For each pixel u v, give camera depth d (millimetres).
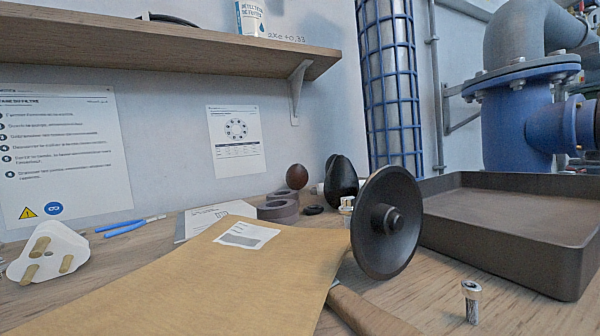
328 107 708
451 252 175
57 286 200
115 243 308
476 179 378
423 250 197
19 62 381
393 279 160
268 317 124
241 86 576
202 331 124
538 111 452
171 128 503
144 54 408
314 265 164
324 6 692
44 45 343
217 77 547
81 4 424
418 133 443
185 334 123
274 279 158
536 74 418
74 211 426
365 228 159
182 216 419
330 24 704
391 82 418
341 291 136
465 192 369
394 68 414
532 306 120
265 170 611
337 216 325
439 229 181
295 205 319
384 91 421
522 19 455
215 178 551
